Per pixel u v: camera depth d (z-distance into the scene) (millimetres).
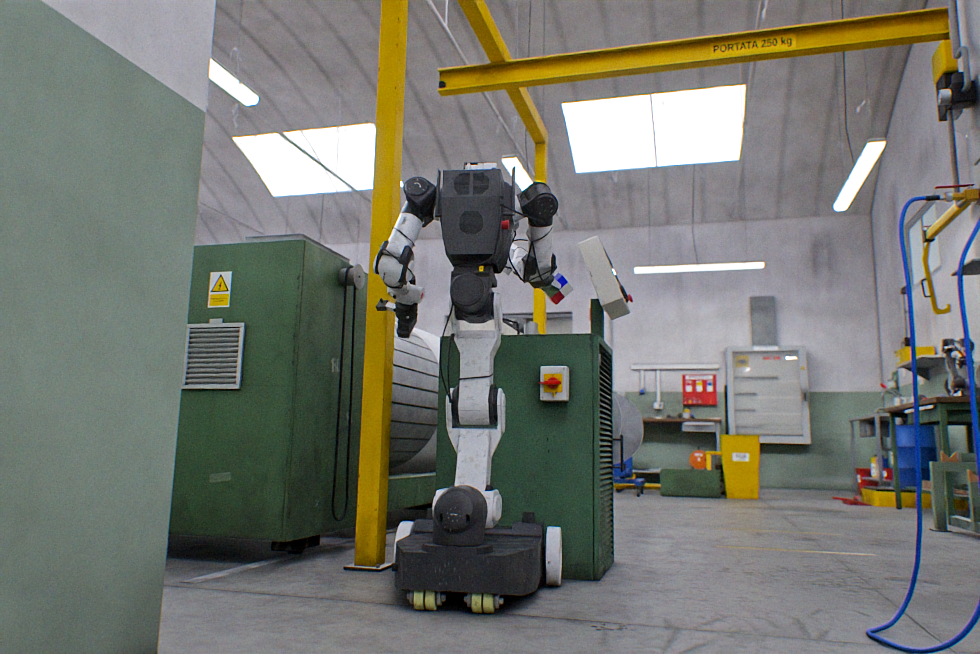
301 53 9109
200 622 2006
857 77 8734
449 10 8189
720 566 3170
